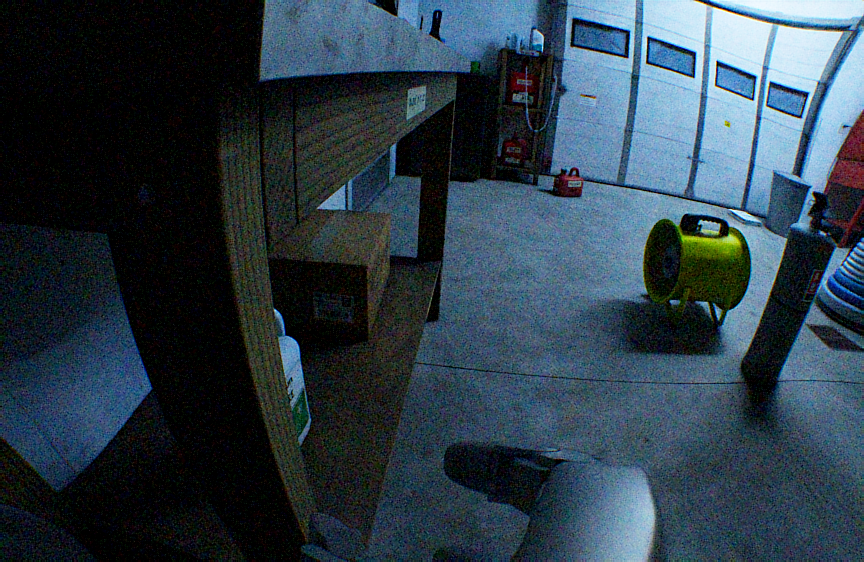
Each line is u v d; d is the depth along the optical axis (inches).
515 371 53.27
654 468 38.51
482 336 59.76
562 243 93.26
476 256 83.56
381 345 40.57
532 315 65.58
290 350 25.99
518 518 33.89
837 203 137.40
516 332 61.16
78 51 4.04
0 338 16.80
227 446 8.95
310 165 9.76
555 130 143.87
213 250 6.56
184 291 7.02
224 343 7.43
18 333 17.54
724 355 57.21
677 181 145.67
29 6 3.86
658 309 69.59
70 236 20.53
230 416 8.38
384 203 108.64
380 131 16.10
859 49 112.34
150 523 19.27
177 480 22.97
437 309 61.92
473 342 58.34
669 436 42.69
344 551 3.90
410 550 30.34
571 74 134.49
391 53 10.01
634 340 60.70
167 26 3.87
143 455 23.89
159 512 20.15
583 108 139.24
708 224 121.29
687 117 134.36
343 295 38.99
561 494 3.74
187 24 3.86
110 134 5.76
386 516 33.39
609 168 147.37
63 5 3.81
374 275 41.92
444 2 129.44
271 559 12.17
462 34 134.27
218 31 3.92
